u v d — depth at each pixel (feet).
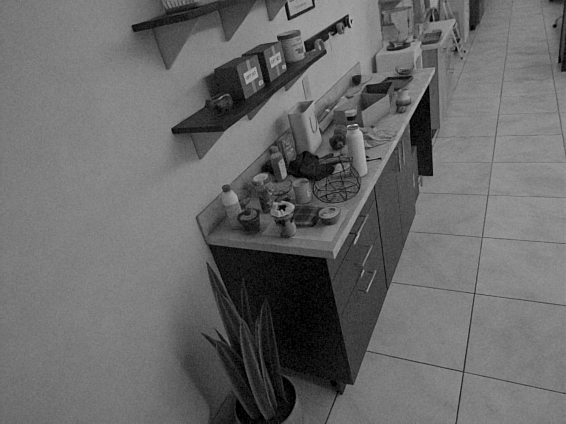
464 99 15.696
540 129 12.333
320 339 5.845
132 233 4.557
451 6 20.543
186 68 5.147
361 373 6.682
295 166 6.594
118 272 4.420
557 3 26.182
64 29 3.722
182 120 5.142
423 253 8.807
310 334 5.880
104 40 4.095
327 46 8.908
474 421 5.640
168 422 5.232
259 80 5.587
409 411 5.969
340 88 9.552
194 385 5.647
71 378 3.993
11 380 3.489
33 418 3.676
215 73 5.300
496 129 12.984
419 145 11.086
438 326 7.124
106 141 4.192
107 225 4.263
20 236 3.494
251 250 5.392
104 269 4.262
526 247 8.263
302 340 6.050
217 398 6.133
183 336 5.394
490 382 6.060
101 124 4.128
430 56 12.065
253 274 5.662
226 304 4.516
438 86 12.446
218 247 5.658
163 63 4.805
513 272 7.780
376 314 7.032
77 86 3.872
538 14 24.740
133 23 4.392
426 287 7.959
